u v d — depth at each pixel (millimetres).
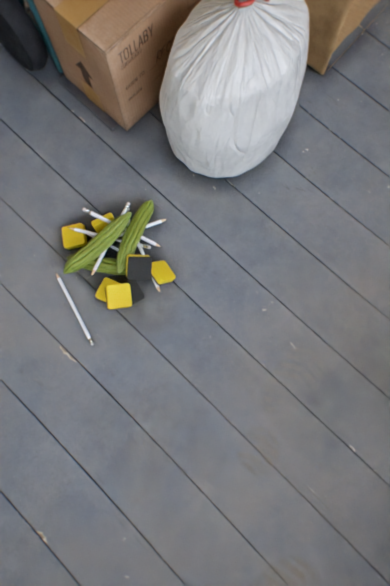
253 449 853
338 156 1007
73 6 810
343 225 967
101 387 880
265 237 959
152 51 889
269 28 718
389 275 939
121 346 900
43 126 1021
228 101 739
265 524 822
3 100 1036
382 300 926
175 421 865
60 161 1000
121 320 913
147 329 908
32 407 871
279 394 878
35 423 864
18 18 892
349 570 807
